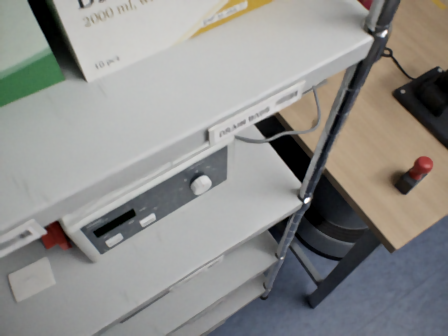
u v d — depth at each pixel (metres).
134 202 0.632
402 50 1.047
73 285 0.720
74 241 0.627
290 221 0.909
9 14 0.323
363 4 1.057
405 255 1.673
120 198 0.614
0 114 0.382
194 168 0.663
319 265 1.648
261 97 0.399
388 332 1.533
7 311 0.698
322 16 0.449
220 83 0.403
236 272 1.112
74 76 0.404
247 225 0.775
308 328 1.536
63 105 0.388
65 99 0.391
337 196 1.400
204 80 0.405
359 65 0.477
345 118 0.566
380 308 1.574
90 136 0.372
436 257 1.671
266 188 0.813
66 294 0.713
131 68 0.410
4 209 0.337
